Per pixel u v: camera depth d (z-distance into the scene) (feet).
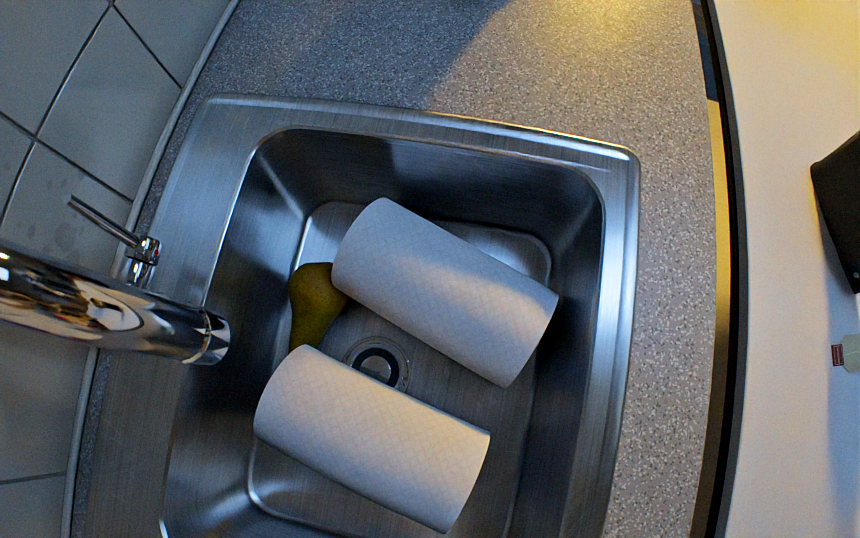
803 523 1.062
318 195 1.888
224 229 1.349
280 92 1.490
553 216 1.684
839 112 1.487
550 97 1.458
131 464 1.139
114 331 0.361
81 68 0.978
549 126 1.425
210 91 1.507
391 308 1.518
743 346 1.263
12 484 0.864
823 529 1.048
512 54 1.513
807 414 1.163
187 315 0.484
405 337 1.804
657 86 1.474
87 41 0.976
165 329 0.431
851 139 1.170
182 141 1.437
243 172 1.402
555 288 1.756
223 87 1.509
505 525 1.591
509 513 1.602
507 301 1.430
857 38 1.633
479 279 1.457
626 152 1.382
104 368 1.230
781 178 1.394
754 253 1.318
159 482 1.126
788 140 1.440
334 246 1.914
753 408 1.181
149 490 1.118
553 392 1.489
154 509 1.102
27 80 0.805
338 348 1.796
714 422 3.213
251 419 1.666
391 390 1.497
